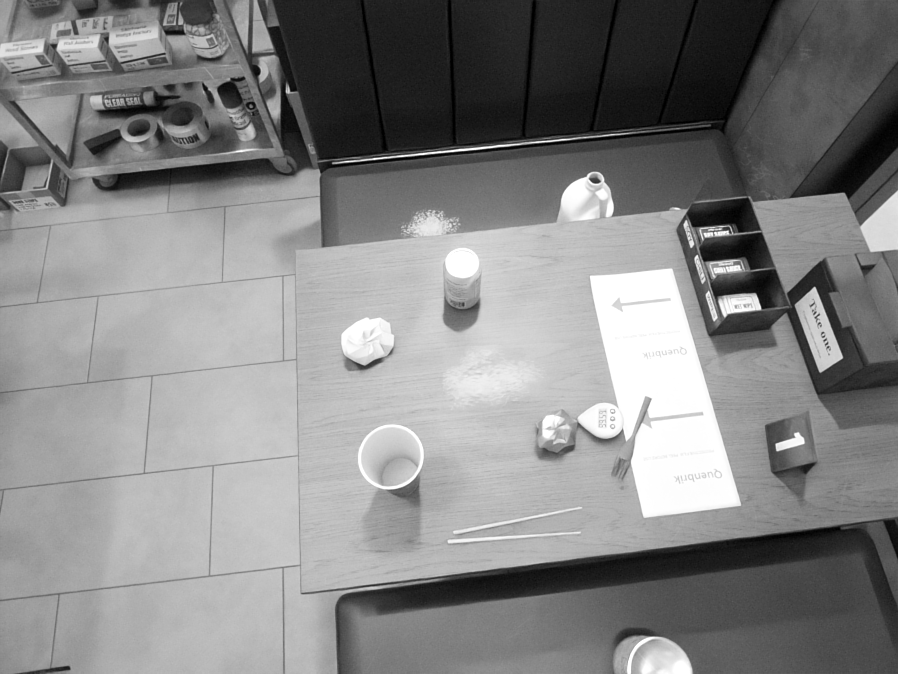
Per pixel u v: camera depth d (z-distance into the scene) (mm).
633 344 1096
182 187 2181
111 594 1651
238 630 1612
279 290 2011
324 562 958
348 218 1569
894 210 2104
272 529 1713
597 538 967
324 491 1002
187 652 1593
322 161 1640
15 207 2129
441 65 1436
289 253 2066
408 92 1488
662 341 1098
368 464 908
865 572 1219
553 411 1050
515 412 1050
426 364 1087
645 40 1440
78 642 1605
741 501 986
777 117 1465
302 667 1576
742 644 1172
